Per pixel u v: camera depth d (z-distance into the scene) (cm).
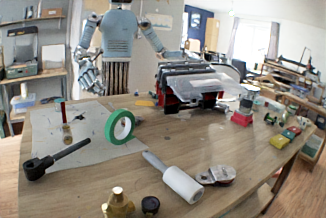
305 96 212.9
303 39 350.9
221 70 303.5
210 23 573.1
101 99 104.3
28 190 38.4
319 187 154.3
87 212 37.2
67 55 257.2
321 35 300.3
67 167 50.0
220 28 584.4
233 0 360.5
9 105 230.9
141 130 75.9
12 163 155.1
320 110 167.0
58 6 217.4
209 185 49.7
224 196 45.7
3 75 203.3
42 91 256.9
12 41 198.7
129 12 121.8
